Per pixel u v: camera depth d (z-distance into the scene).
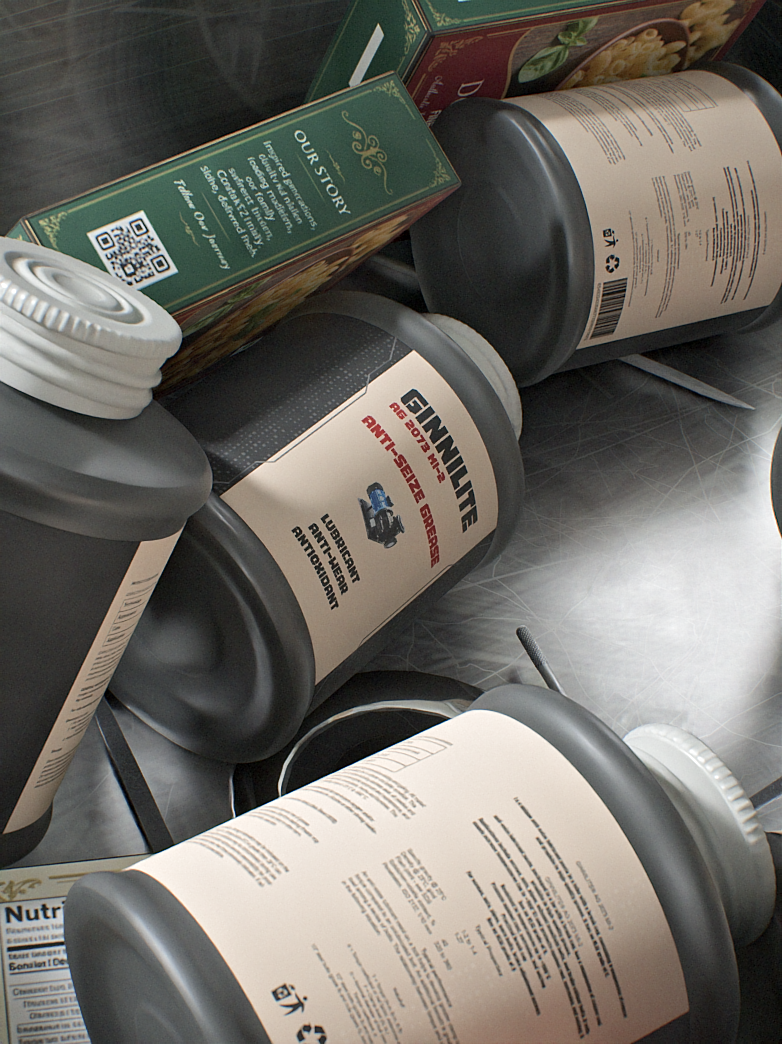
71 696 0.447
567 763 0.381
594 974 0.363
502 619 0.585
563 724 0.388
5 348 0.423
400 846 0.365
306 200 0.530
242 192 0.520
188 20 0.674
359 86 0.552
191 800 0.530
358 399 0.520
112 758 0.535
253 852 0.367
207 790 0.533
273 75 0.708
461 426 0.532
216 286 0.507
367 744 0.544
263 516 0.491
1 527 0.415
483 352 0.569
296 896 0.356
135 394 0.440
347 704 0.556
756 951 0.432
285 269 0.527
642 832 0.373
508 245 0.620
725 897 0.401
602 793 0.377
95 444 0.427
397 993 0.349
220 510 0.486
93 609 0.435
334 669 0.510
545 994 0.359
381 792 0.378
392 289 0.697
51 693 0.440
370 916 0.355
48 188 0.681
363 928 0.353
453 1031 0.351
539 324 0.616
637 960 0.367
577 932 0.363
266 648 0.491
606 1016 0.365
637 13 0.621
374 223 0.540
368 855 0.364
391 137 0.552
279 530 0.491
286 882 0.359
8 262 0.436
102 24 0.655
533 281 0.615
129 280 0.494
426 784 0.378
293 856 0.364
